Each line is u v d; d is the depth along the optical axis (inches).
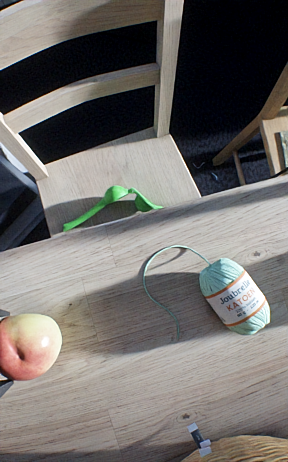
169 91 21.37
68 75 47.25
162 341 13.84
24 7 12.07
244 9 49.06
